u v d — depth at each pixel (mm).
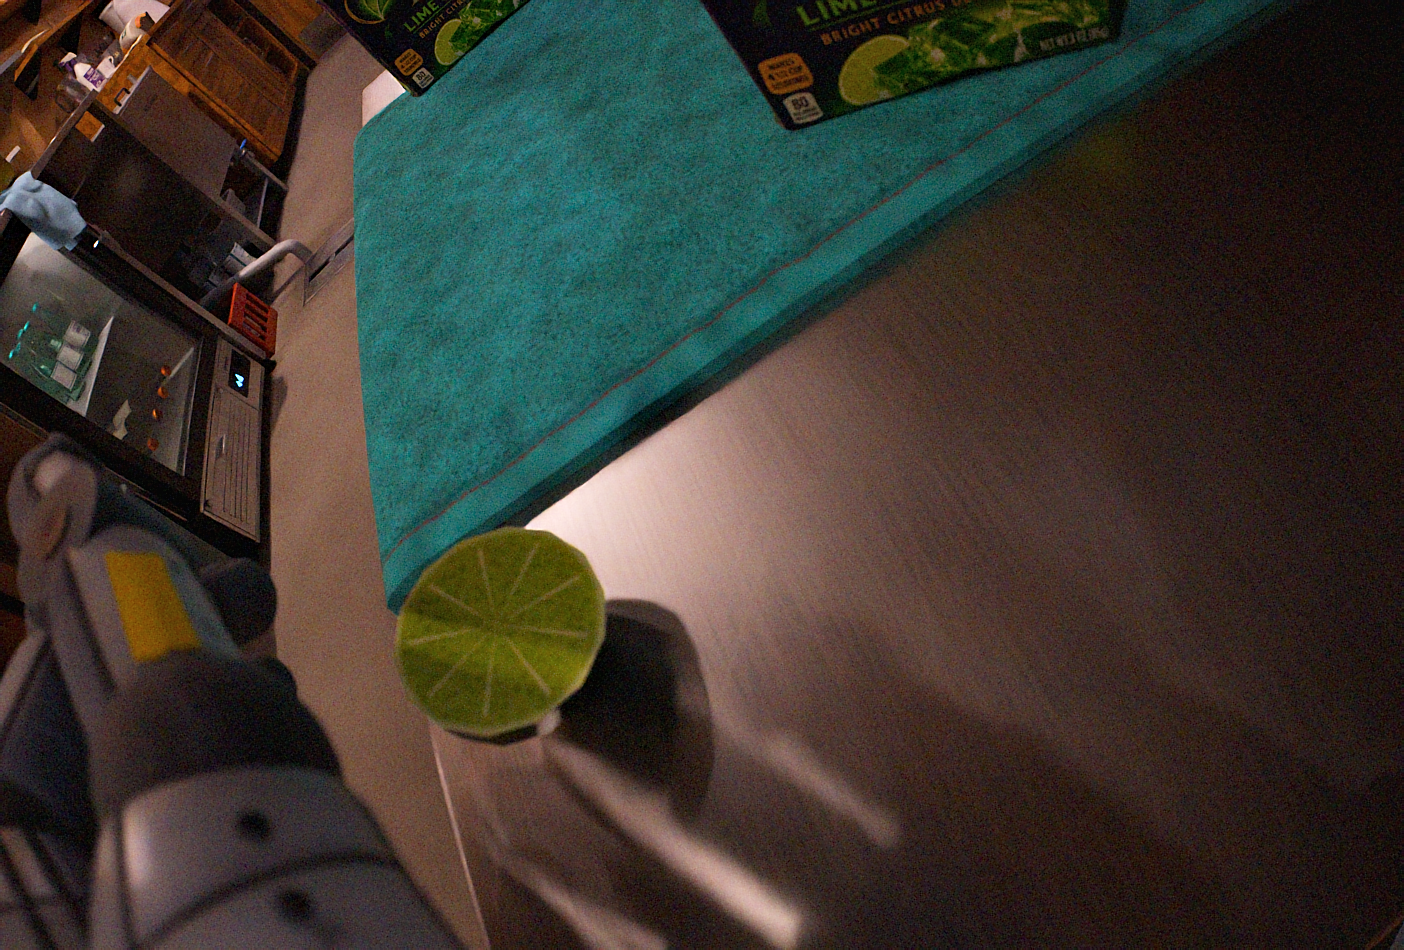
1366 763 75
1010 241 145
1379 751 74
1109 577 110
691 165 197
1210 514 105
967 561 124
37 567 62
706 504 154
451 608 140
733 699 133
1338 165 111
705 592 146
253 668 55
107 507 65
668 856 125
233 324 1909
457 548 149
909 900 104
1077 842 95
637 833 130
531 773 146
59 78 2268
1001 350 136
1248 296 114
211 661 53
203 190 2057
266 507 1691
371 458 210
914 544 130
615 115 227
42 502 68
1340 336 102
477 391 197
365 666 1289
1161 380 118
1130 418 119
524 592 141
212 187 2152
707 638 141
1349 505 92
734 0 151
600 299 190
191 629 57
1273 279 112
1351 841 71
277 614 1492
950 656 118
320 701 1312
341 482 1560
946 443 134
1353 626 85
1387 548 85
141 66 2173
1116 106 145
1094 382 125
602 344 182
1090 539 114
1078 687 106
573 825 137
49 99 2167
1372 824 70
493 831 144
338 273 2026
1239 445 106
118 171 1914
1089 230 137
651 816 130
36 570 62
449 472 188
